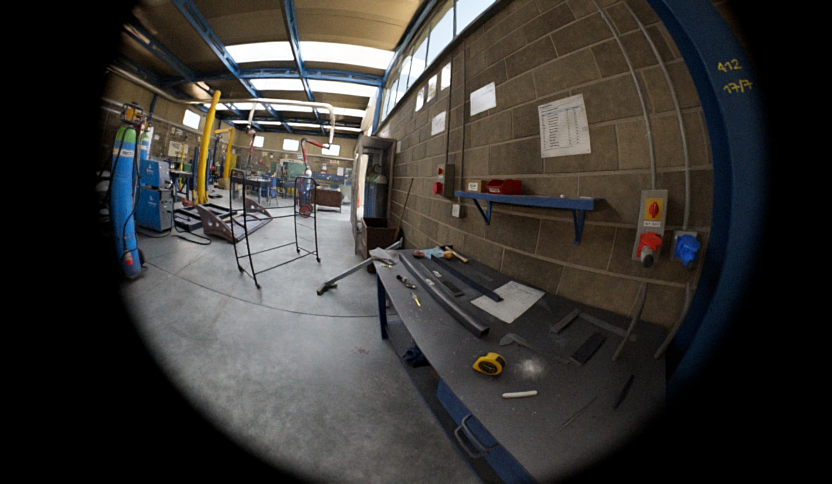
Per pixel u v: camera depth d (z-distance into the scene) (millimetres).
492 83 1163
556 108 725
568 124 667
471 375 224
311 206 4977
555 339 287
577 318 344
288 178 8610
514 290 668
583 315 340
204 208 1158
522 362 236
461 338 384
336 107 8470
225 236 1358
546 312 446
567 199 492
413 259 1068
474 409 116
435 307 569
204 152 1983
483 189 1003
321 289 1421
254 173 6695
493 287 722
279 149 11600
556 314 414
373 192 3433
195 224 999
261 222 2641
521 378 181
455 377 221
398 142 3120
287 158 11948
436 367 259
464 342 363
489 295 632
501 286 724
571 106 646
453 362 278
